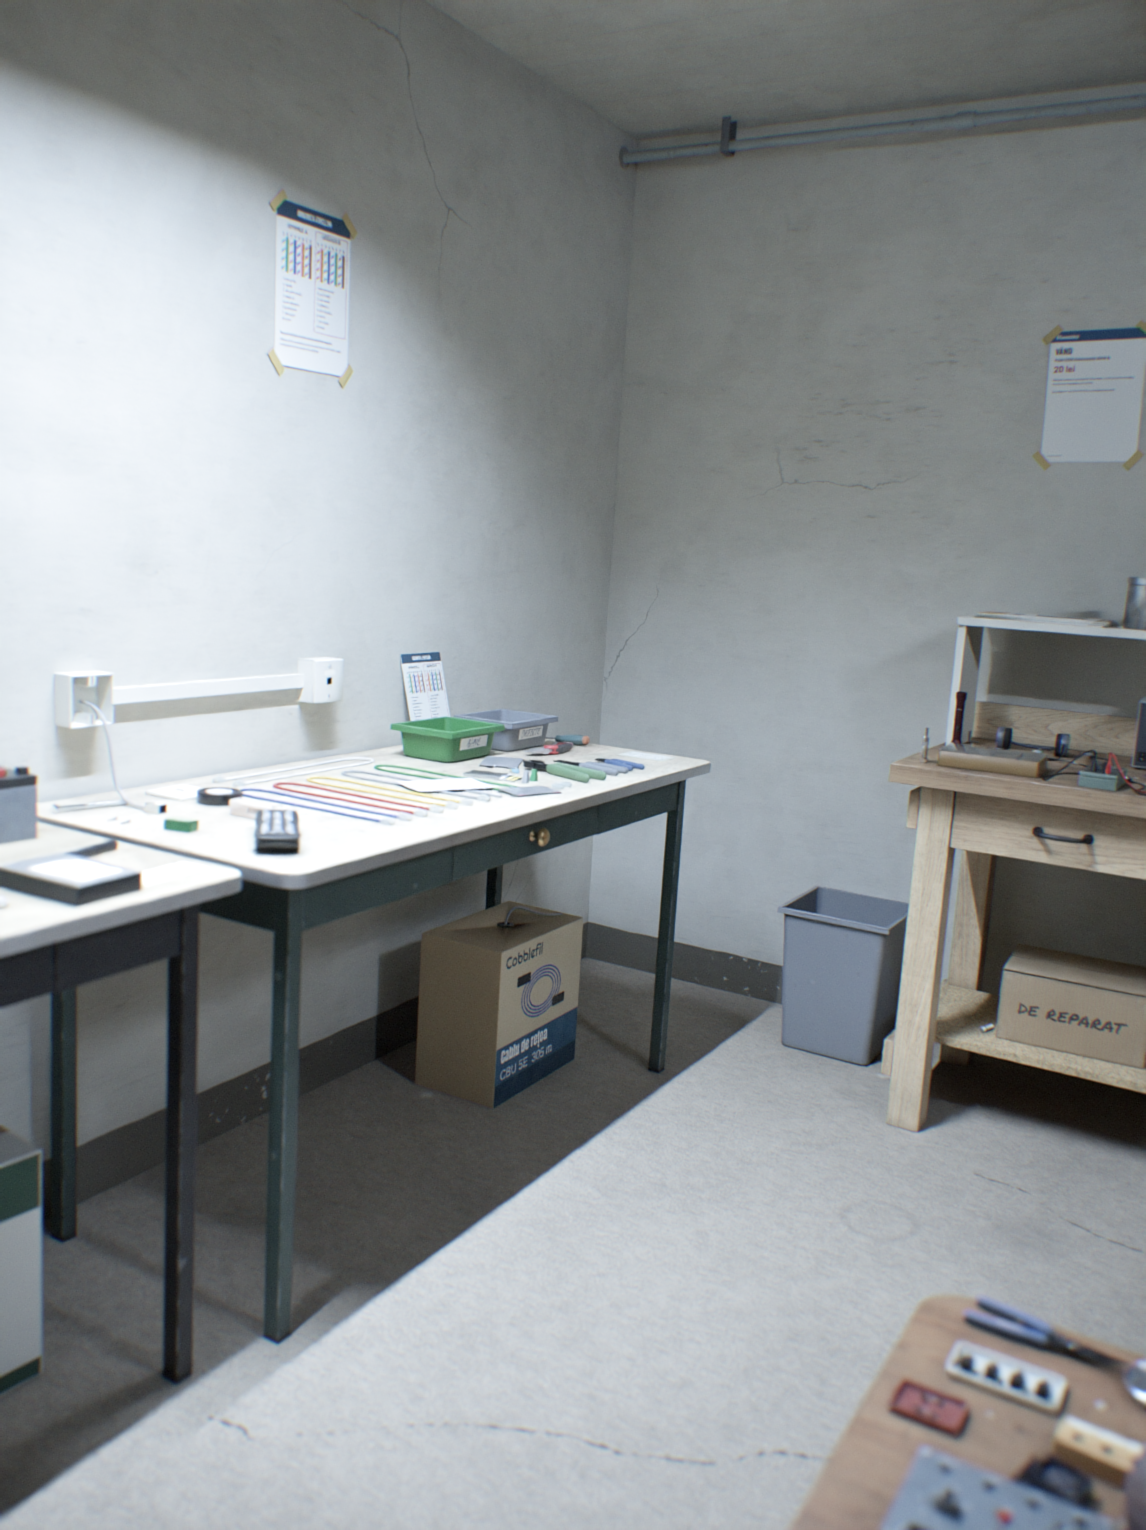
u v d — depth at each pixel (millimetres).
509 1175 2494
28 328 1984
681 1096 2906
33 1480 1630
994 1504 993
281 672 2567
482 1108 2782
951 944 3296
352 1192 2393
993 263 3076
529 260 3127
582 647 3597
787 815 3485
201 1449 1702
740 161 3363
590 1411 1824
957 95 3027
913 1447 1118
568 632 3520
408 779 2478
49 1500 1598
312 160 2457
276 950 1847
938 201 3124
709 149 3312
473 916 2980
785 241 3325
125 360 2146
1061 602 3078
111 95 2057
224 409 2348
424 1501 1634
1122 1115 2949
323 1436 1741
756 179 3346
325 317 2540
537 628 3379
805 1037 3208
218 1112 2575
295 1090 1889
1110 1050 2720
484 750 2808
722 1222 2366
